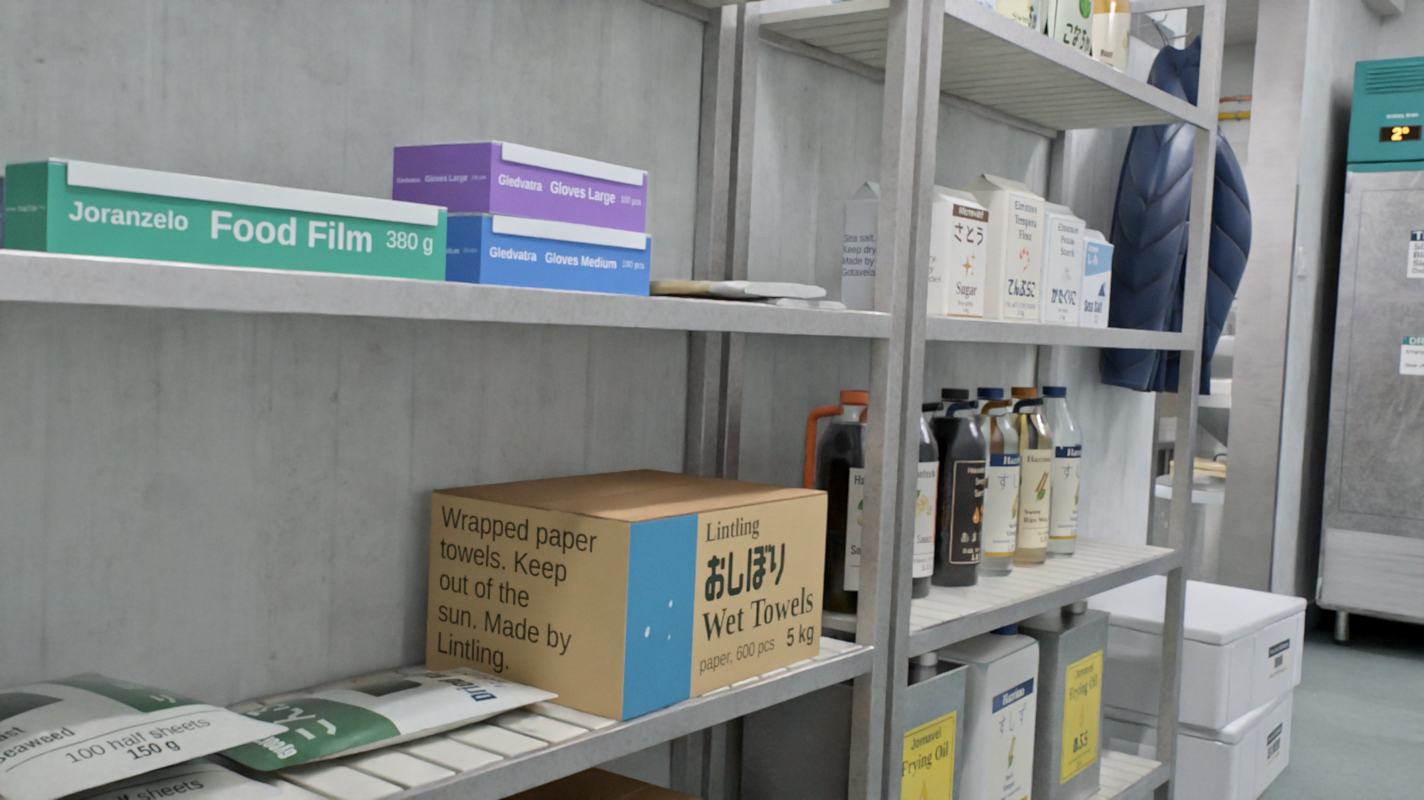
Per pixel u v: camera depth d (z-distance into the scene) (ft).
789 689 5.058
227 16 4.200
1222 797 9.010
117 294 2.874
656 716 4.435
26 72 3.735
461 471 5.092
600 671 4.382
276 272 3.177
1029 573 7.453
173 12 4.060
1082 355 9.796
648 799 5.130
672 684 4.549
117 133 3.948
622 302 4.157
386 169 4.719
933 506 6.553
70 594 3.931
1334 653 14.431
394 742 3.934
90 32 3.867
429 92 4.848
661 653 4.486
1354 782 10.130
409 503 4.903
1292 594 14.926
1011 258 6.847
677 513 4.508
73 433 3.904
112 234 2.967
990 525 7.221
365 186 4.653
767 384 6.655
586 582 4.412
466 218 3.969
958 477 6.833
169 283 2.966
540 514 4.526
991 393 7.290
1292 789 9.890
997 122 8.452
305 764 3.809
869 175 7.283
